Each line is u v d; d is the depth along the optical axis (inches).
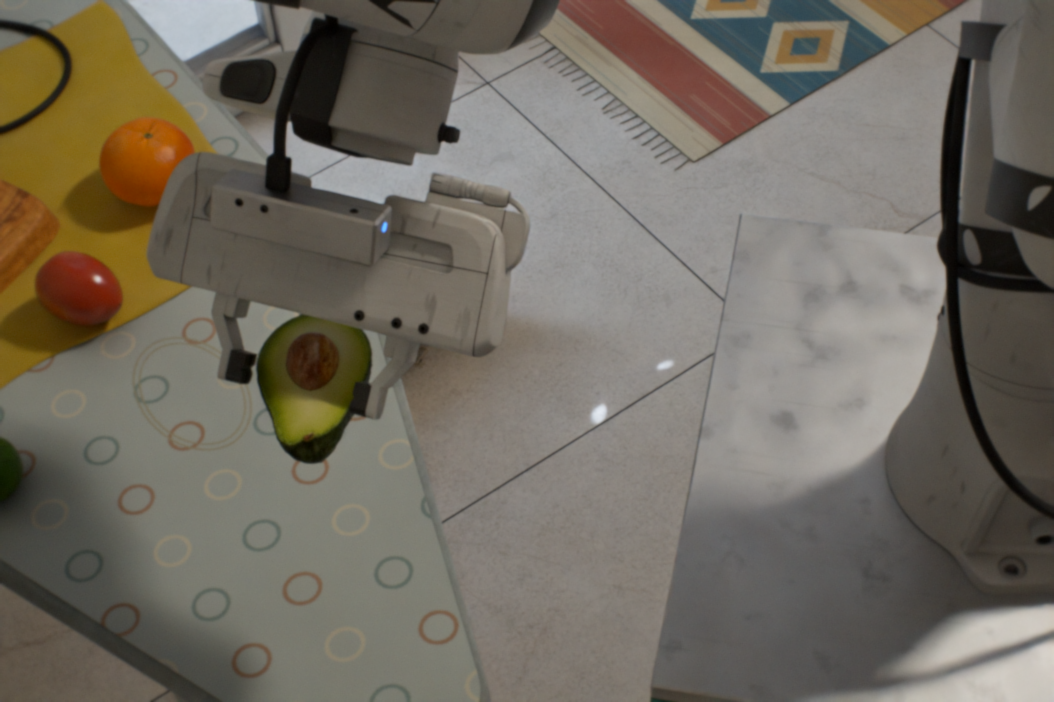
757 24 107.20
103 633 43.79
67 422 47.89
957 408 40.17
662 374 90.89
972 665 40.64
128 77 56.50
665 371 91.00
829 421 45.24
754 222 49.67
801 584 42.26
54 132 55.09
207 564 44.84
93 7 58.82
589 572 83.67
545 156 101.10
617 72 105.02
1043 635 41.03
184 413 47.91
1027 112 31.40
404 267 37.75
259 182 36.16
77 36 57.95
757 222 49.66
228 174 36.32
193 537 45.37
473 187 38.03
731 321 47.46
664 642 41.45
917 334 46.89
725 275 94.89
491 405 90.13
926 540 42.86
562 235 97.22
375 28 36.85
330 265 38.05
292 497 46.03
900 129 101.26
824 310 47.55
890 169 99.29
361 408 38.25
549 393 90.45
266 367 39.47
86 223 52.51
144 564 44.91
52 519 45.90
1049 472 39.86
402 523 45.38
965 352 38.85
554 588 83.20
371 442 47.03
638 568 83.68
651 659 80.59
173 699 80.30
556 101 103.91
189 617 43.87
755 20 107.44
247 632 43.54
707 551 42.97
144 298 50.54
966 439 40.39
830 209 97.57
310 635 43.41
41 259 51.70
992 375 38.52
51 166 54.11
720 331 47.26
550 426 89.14
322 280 38.07
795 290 48.04
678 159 100.48
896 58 105.04
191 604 44.11
